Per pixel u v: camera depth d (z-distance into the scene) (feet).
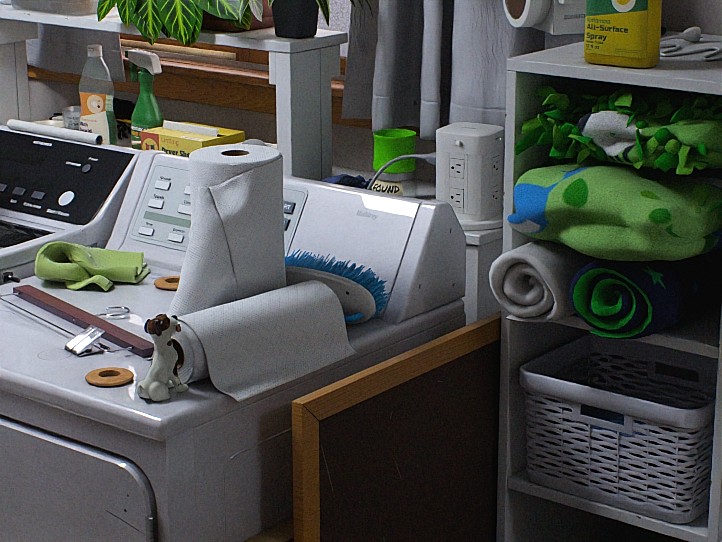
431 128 10.264
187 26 10.473
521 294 8.481
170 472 7.478
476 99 10.020
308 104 10.381
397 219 8.936
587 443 8.797
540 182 8.457
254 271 8.292
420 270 8.774
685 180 8.370
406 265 8.803
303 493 7.847
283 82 10.244
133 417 7.505
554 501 9.019
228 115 11.875
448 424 8.787
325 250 9.137
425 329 8.903
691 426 8.363
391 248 8.898
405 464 8.527
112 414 7.585
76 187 10.338
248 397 7.717
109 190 10.183
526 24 9.322
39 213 10.343
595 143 8.336
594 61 8.346
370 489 8.315
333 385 7.957
